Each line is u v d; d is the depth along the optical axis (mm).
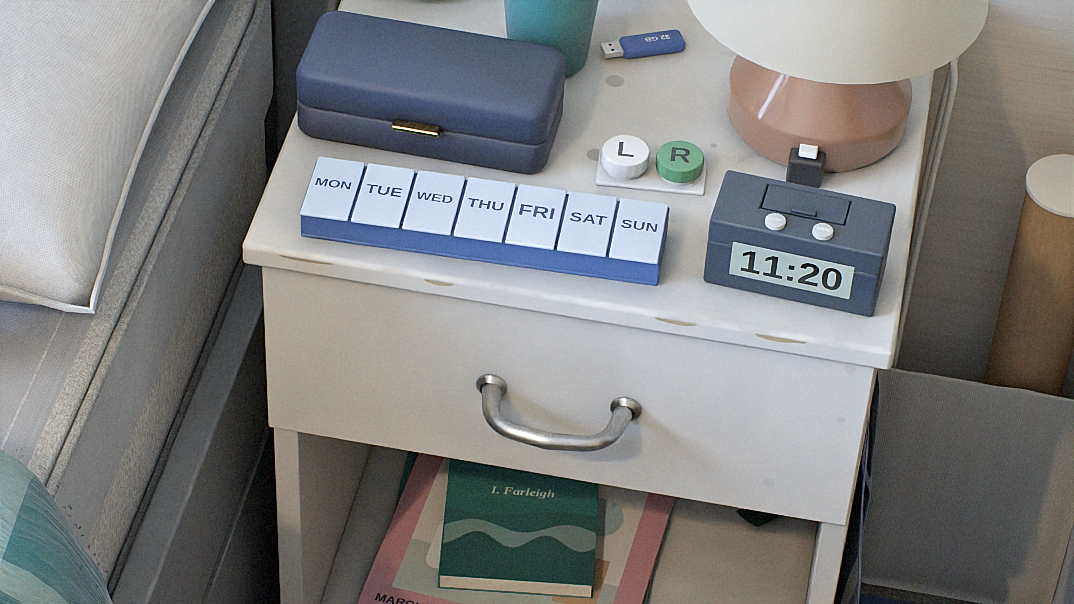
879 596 2254
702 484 1810
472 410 1804
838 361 1694
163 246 1753
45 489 1525
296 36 2031
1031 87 2014
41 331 1661
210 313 1939
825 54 1679
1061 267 2010
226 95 1862
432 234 1713
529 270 1719
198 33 1880
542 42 1827
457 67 1773
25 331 1659
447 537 2105
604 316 1706
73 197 1616
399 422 1826
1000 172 2075
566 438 1745
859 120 1775
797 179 1782
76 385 1649
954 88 1925
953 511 2190
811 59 1684
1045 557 2205
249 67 1920
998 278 2149
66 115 1649
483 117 1754
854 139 1777
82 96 1665
